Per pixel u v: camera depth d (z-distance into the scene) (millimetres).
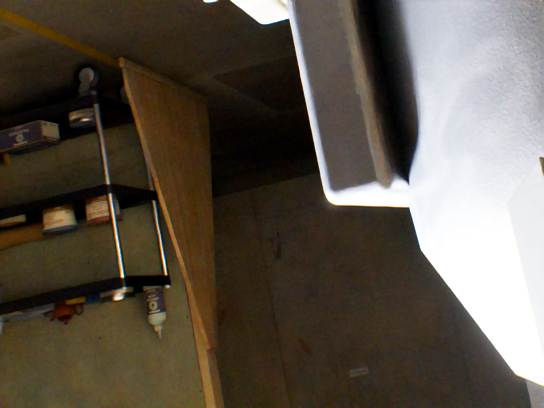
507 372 6841
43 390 4326
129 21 3658
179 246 4155
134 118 4071
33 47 3720
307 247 7261
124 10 3534
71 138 4499
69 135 4455
